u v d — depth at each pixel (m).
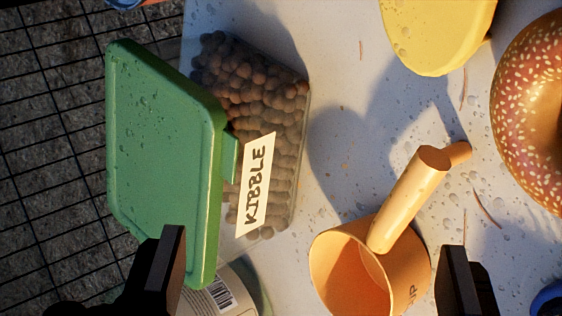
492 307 0.238
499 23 0.383
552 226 0.396
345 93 0.479
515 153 0.359
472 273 0.252
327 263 0.495
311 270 0.488
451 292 0.242
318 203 0.531
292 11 0.492
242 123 0.519
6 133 3.025
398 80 0.444
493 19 0.385
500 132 0.362
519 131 0.355
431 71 0.391
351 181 0.499
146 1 0.415
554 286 0.392
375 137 0.471
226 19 0.545
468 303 0.233
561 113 0.360
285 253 0.577
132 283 0.238
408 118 0.447
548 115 0.352
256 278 0.617
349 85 0.474
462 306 0.231
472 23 0.364
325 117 0.499
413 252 0.457
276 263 0.590
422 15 0.384
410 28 0.392
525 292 0.422
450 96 0.419
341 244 0.498
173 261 0.243
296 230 0.559
